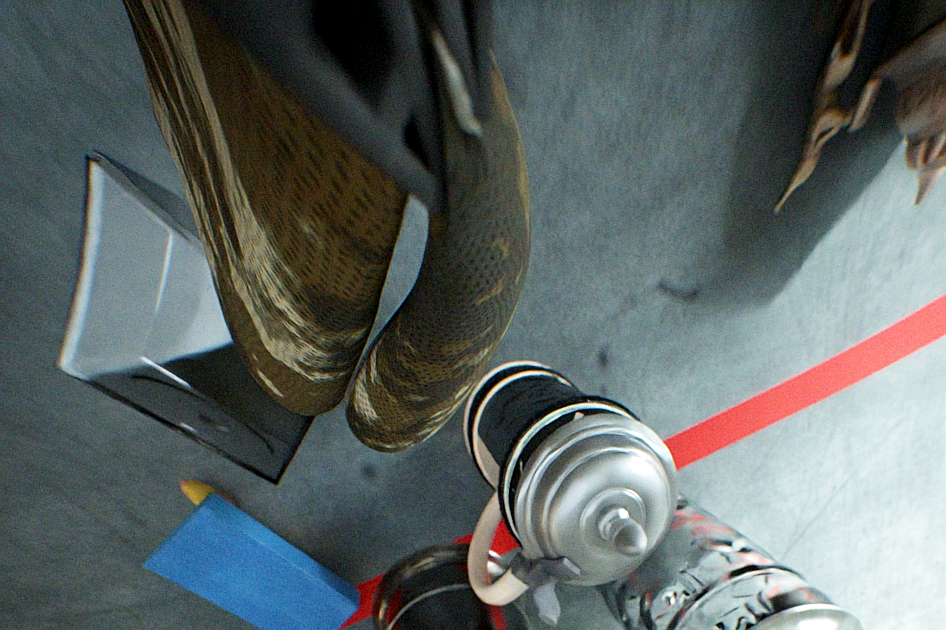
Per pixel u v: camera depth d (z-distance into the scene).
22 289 0.304
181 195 0.295
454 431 0.377
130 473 0.343
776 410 0.436
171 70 0.127
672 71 0.321
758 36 0.329
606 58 0.311
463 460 0.389
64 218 0.296
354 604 0.349
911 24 0.313
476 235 0.072
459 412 0.371
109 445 0.335
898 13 0.325
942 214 0.399
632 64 0.315
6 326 0.309
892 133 0.368
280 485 0.366
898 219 0.391
